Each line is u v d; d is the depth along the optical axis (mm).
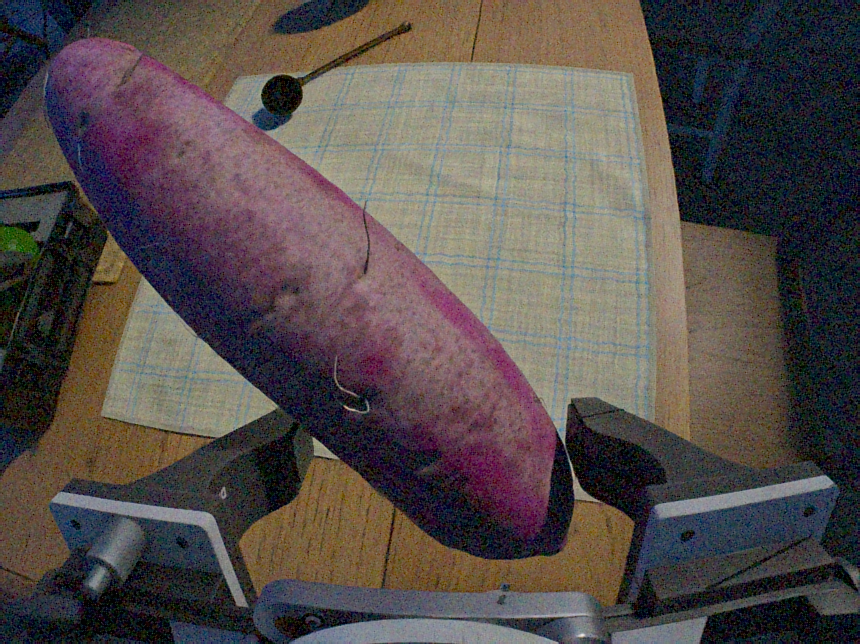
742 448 557
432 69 458
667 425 304
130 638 89
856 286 1069
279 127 452
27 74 2101
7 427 365
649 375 317
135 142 110
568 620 66
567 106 418
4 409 303
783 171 1235
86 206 389
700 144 1301
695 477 107
